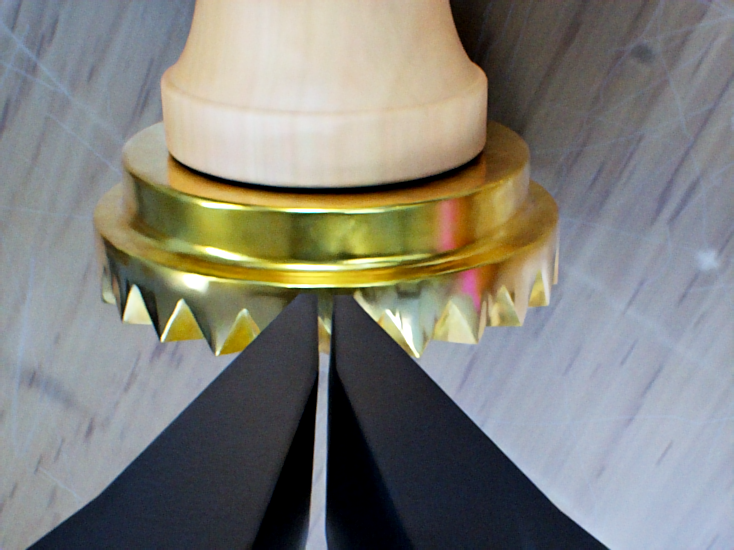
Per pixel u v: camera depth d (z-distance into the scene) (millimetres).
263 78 163
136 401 243
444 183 168
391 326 164
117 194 186
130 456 249
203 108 165
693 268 198
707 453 209
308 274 162
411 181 169
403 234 163
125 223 175
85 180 229
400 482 100
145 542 90
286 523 109
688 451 210
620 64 190
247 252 163
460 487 100
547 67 194
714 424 206
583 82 193
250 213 161
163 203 167
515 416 218
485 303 168
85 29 218
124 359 241
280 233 162
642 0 186
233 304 162
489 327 213
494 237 171
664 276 200
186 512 94
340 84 163
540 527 95
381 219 162
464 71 172
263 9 162
